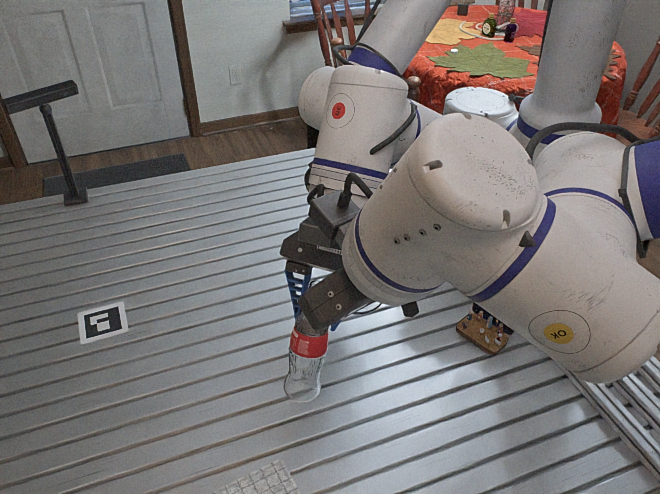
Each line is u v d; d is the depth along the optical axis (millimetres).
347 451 937
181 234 1385
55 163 3132
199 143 3323
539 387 1054
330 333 1138
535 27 2719
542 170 529
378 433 963
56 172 3059
